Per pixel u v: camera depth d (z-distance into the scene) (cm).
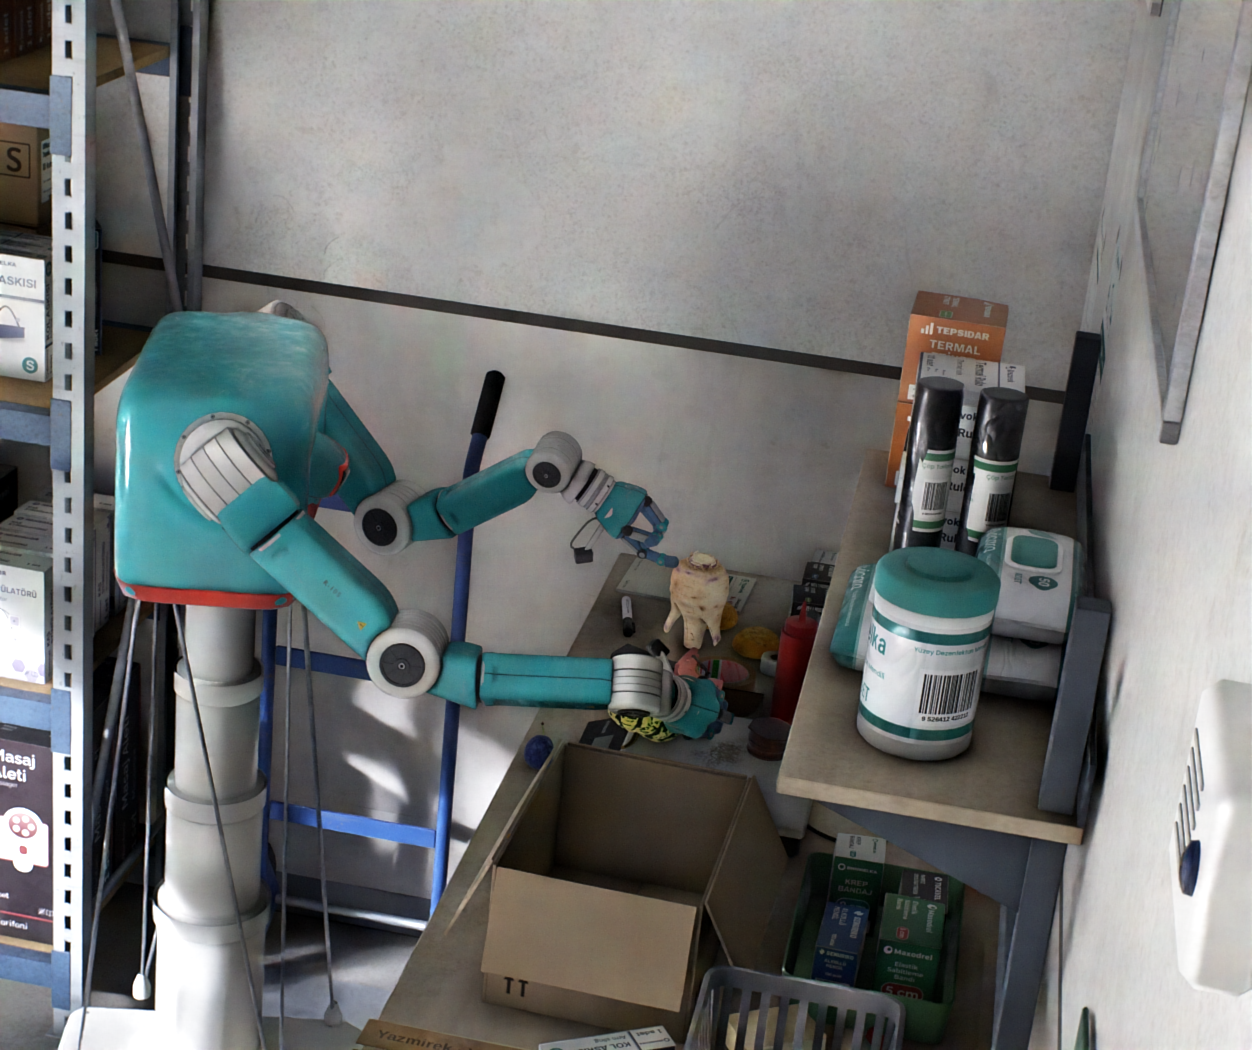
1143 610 179.2
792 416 373.4
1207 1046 110.8
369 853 419.4
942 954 274.9
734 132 358.2
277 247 379.6
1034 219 354.3
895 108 352.2
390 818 415.8
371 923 424.9
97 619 386.6
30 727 376.2
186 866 323.2
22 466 403.7
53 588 353.1
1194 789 102.1
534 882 248.6
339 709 409.5
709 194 362.6
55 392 340.7
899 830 197.2
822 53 351.2
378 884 421.4
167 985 331.2
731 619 358.3
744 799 268.5
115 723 395.6
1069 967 194.4
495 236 371.8
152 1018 350.7
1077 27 342.7
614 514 315.1
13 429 344.5
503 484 317.9
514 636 397.6
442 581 396.3
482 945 267.4
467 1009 254.8
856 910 271.7
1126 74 340.4
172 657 411.6
